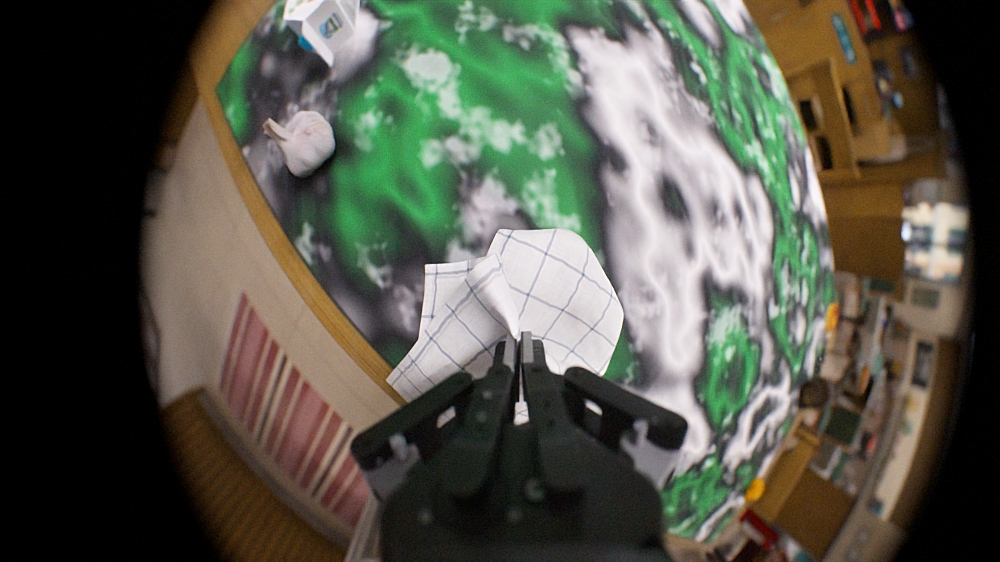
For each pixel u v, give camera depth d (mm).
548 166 233
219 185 491
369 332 202
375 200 191
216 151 450
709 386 337
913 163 513
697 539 438
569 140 236
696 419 339
